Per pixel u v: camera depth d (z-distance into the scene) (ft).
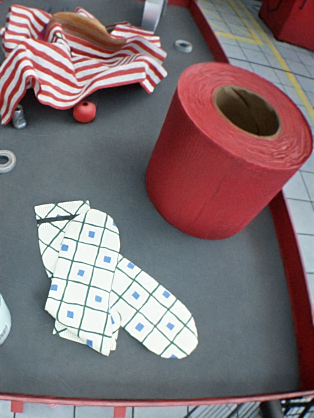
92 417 3.290
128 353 0.960
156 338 0.964
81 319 0.962
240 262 1.069
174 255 1.090
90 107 1.290
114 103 1.414
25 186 1.227
